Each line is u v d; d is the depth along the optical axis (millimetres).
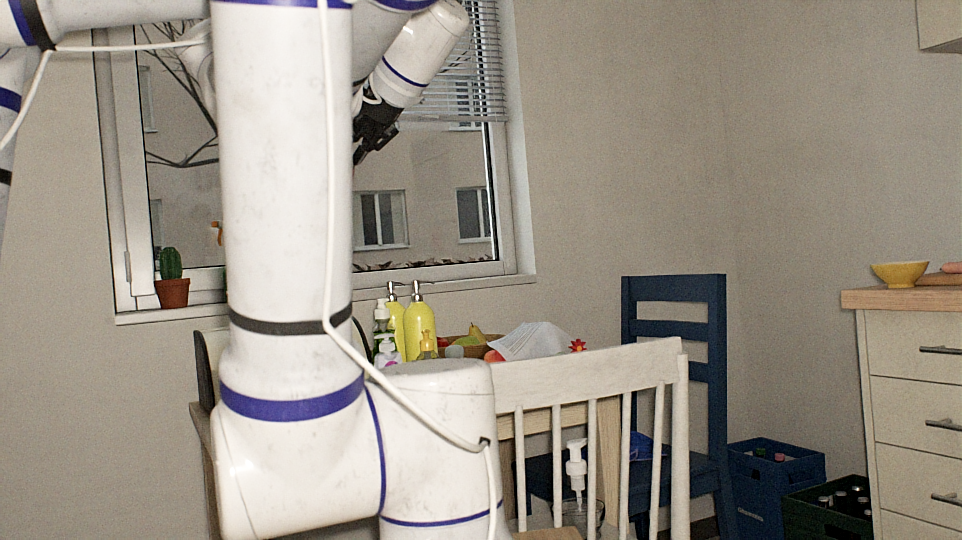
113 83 1973
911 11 2065
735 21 2645
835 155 2320
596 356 1218
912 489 1542
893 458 1575
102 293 1860
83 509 1829
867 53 2194
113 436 1861
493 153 2471
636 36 2576
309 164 711
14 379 1776
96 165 1863
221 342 1751
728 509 1995
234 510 788
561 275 2422
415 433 867
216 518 1867
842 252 2325
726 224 2722
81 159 1849
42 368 1801
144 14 1013
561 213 2428
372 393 890
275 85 676
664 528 2566
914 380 1523
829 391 2410
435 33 1247
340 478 828
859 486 2245
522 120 2382
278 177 705
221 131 716
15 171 1789
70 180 1838
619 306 2514
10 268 1779
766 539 2389
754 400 2707
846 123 2276
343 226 765
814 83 2368
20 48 1075
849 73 2253
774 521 2350
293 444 790
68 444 1819
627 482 1279
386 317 1622
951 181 2002
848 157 2279
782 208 2523
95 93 1870
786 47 2455
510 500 2214
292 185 710
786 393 2570
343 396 806
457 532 879
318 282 756
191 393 1940
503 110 2485
